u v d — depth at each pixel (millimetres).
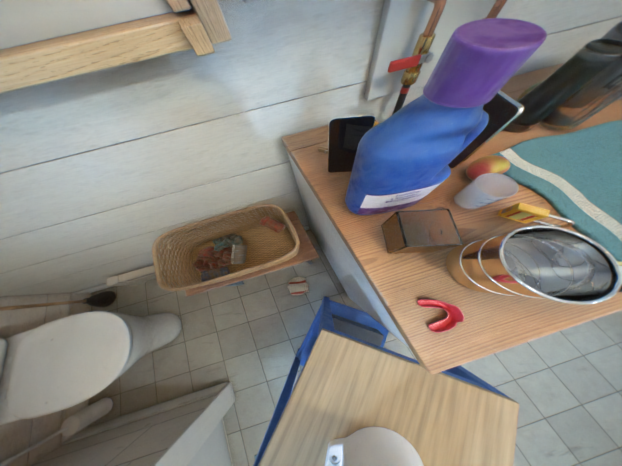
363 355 366
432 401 331
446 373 366
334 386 350
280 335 1061
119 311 1180
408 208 360
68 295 1140
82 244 677
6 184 382
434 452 305
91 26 219
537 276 266
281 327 1077
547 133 411
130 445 693
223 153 468
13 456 748
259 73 323
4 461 678
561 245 234
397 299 295
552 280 245
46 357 689
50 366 676
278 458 315
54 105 285
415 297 295
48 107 285
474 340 266
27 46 215
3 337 859
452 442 309
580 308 273
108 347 690
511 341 263
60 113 296
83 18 212
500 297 286
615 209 325
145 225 678
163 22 216
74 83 268
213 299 1169
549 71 497
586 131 397
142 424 825
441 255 319
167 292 1208
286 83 352
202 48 229
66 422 856
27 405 634
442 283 300
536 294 202
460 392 334
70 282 992
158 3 217
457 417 321
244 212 806
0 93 232
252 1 226
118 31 214
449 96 143
